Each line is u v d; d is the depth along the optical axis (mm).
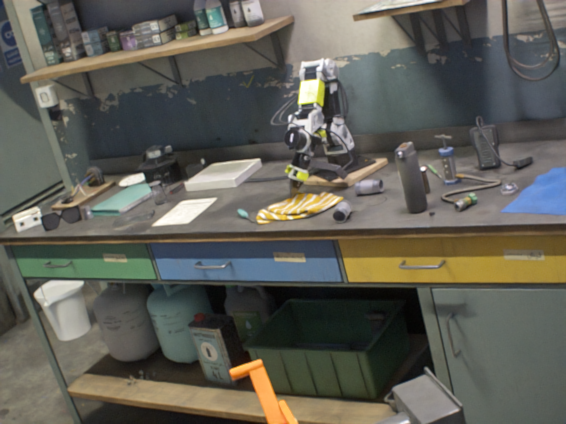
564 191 2355
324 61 2838
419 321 3357
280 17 3098
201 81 3415
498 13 2714
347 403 3028
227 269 2879
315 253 2668
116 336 3642
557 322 2345
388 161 3012
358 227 2527
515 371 2478
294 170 2785
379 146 3115
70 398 3656
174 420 3593
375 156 3101
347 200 2758
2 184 4892
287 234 2669
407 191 2490
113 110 3713
